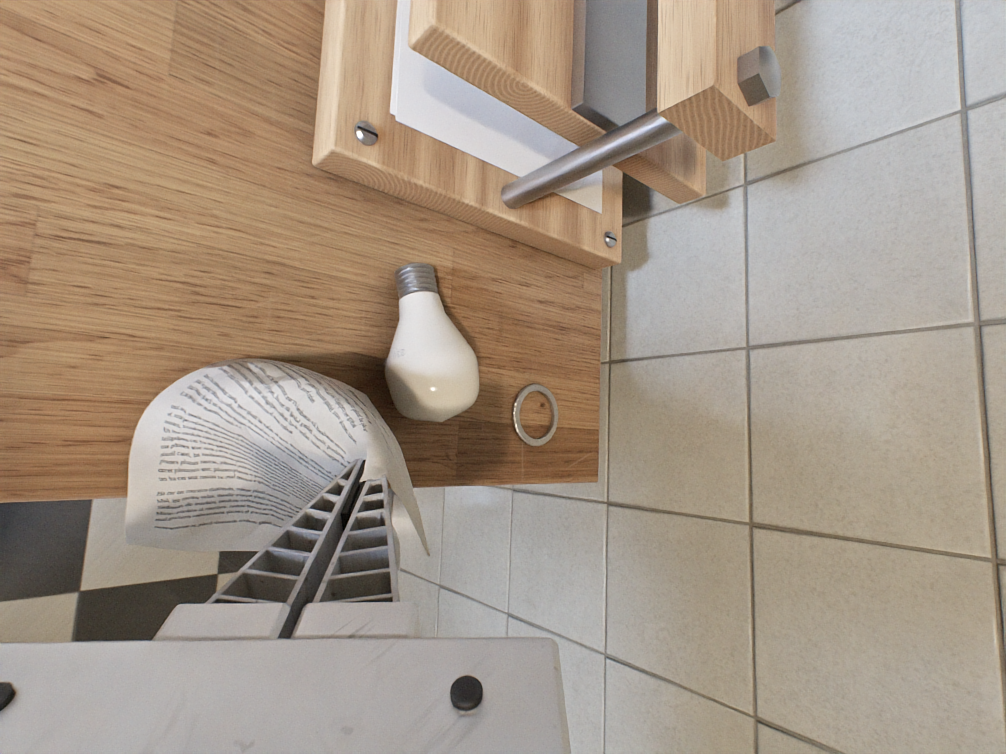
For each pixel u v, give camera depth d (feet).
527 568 2.135
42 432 0.782
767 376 1.506
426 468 1.199
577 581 1.937
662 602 1.673
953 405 1.194
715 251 1.669
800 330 1.453
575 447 1.526
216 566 3.298
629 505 1.812
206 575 3.266
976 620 1.129
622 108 1.073
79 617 2.869
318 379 0.819
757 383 1.525
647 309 1.837
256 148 1.005
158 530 0.910
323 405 0.737
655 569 1.704
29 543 2.760
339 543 0.508
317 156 1.046
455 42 0.857
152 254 0.886
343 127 1.017
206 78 0.958
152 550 3.093
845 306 1.378
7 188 0.777
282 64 1.049
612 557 1.833
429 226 1.248
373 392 1.127
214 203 0.952
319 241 1.072
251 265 0.985
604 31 1.050
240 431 0.836
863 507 1.300
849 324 1.366
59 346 0.801
